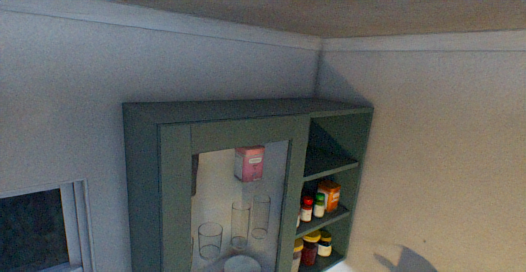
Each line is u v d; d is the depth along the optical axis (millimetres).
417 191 1010
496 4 507
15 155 705
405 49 984
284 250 949
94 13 716
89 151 806
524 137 767
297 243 1115
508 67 778
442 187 943
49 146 744
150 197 686
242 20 883
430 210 982
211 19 875
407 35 935
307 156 1196
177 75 907
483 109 833
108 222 892
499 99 801
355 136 1168
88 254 959
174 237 663
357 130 1157
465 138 876
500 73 793
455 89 883
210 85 988
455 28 777
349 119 1182
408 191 1036
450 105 899
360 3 566
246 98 1099
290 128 812
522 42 739
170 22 832
